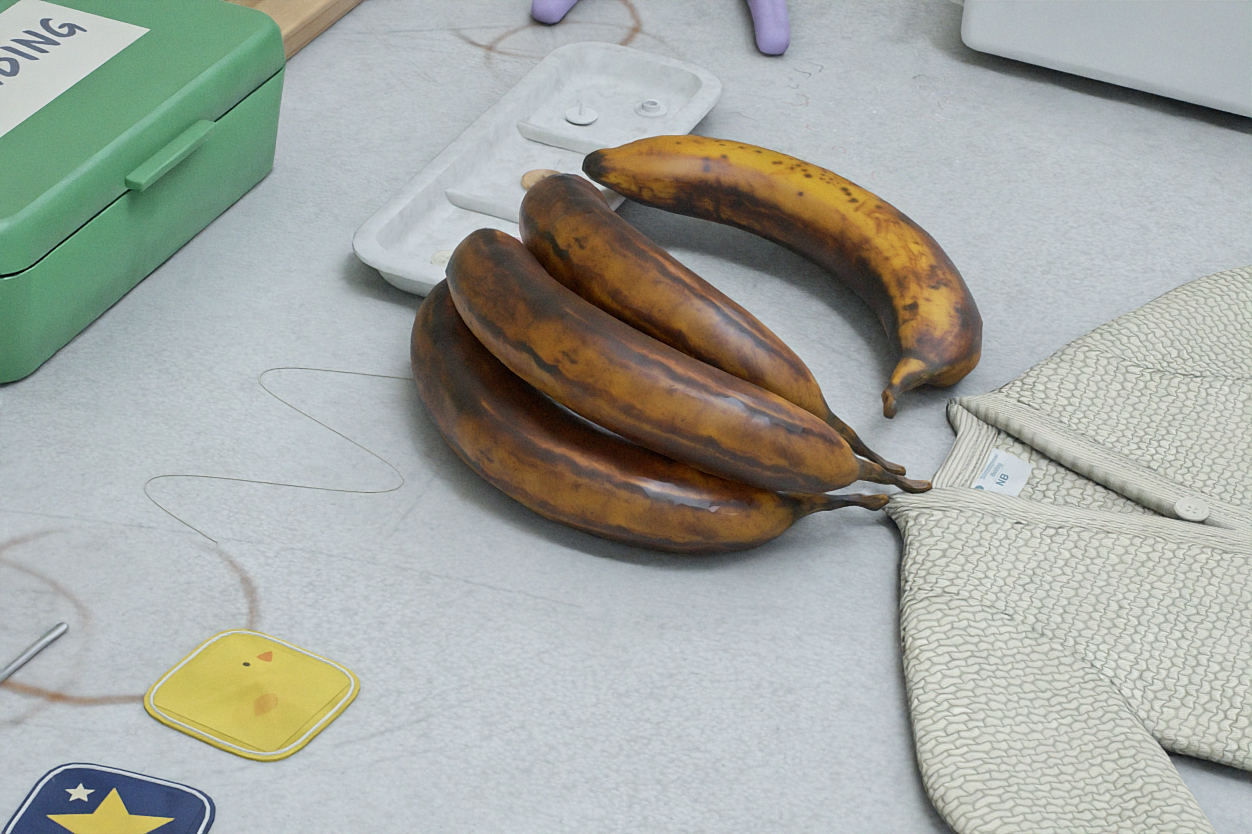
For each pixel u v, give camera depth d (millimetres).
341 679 870
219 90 1058
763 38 1233
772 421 907
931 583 916
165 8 1093
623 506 919
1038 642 897
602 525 924
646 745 858
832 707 879
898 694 887
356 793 831
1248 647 904
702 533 919
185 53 1064
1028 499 972
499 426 937
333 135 1152
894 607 923
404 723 858
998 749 851
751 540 926
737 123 1186
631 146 1086
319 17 1216
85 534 922
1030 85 1235
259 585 907
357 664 879
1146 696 880
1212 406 1018
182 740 844
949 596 908
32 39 1064
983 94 1225
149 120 1022
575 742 857
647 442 915
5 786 822
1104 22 1210
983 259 1110
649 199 1081
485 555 929
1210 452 995
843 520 960
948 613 902
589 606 911
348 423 985
